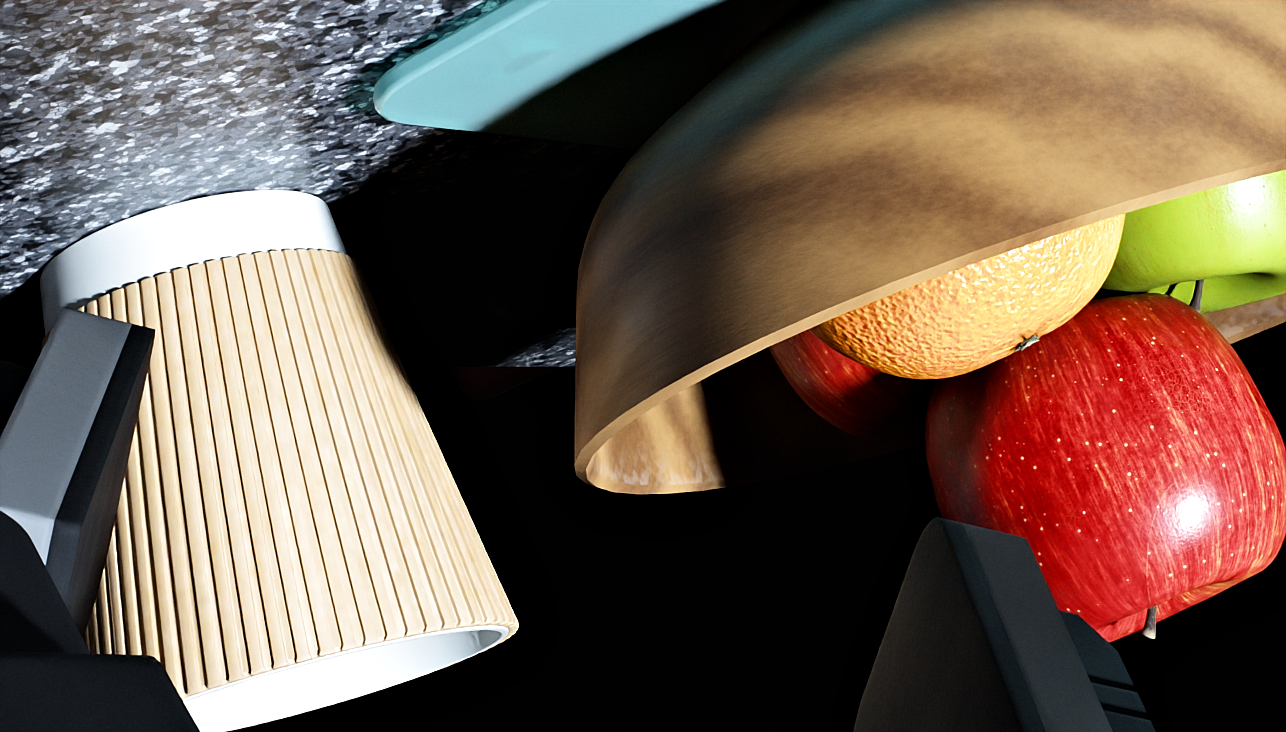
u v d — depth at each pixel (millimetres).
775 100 485
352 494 553
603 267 522
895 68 472
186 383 556
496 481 3987
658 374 492
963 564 177
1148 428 517
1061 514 520
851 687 8148
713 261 484
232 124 532
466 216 653
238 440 550
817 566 8107
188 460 549
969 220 453
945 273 454
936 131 463
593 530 4042
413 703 5785
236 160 555
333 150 569
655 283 498
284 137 550
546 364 854
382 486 559
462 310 748
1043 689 161
